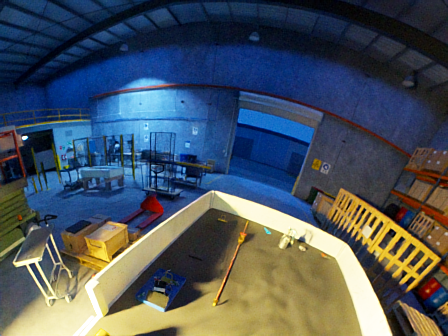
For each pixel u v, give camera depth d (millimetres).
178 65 5507
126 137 10011
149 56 5335
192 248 1563
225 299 1184
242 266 1449
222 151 8737
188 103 7197
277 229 2067
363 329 1056
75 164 5230
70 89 7677
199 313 1092
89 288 841
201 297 1181
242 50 3967
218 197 2174
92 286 843
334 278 1511
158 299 1050
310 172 7260
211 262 1446
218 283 1283
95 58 5693
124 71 6309
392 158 4025
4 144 2680
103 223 3053
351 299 1315
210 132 8140
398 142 3353
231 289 1253
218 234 1790
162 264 1380
